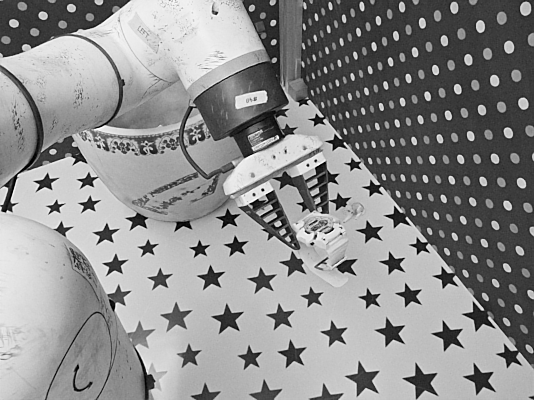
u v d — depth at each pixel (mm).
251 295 861
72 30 887
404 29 745
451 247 851
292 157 551
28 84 401
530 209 642
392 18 763
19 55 438
